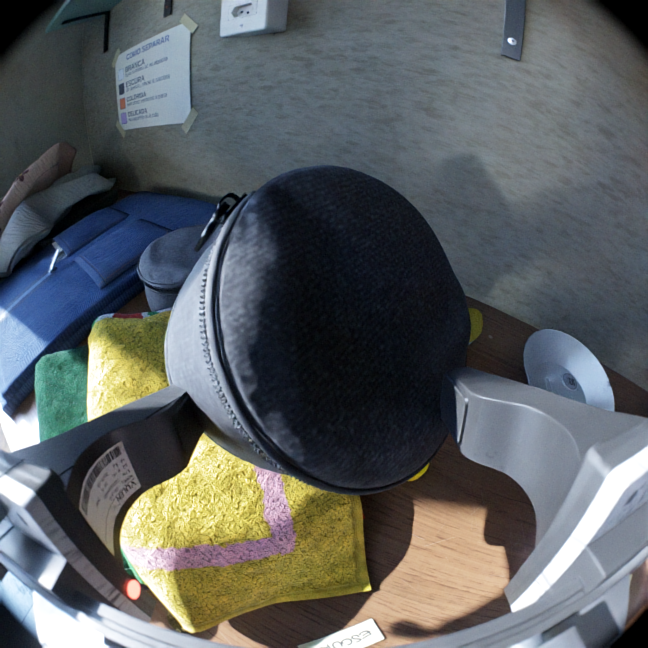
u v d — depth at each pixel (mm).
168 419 77
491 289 340
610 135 150
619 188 176
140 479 69
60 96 369
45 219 314
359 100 270
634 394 247
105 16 237
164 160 466
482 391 76
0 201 243
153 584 94
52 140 431
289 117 320
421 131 265
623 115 124
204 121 374
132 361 151
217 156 409
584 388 250
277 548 130
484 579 139
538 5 96
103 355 145
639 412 227
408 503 185
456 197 294
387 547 163
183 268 246
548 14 98
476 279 344
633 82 89
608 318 262
